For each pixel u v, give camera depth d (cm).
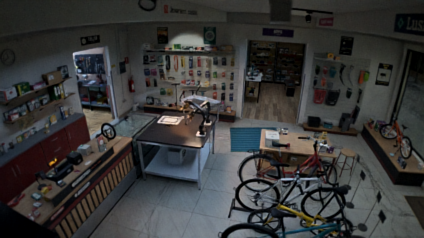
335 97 552.3
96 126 617.6
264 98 846.9
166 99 705.2
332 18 369.1
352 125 586.3
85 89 778.5
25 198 223.6
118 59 628.7
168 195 375.1
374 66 509.1
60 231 225.4
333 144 529.3
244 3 305.3
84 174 264.4
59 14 107.5
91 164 274.7
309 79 571.9
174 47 612.7
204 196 374.5
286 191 382.2
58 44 414.7
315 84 558.9
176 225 316.3
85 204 269.3
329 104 568.1
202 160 432.8
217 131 595.9
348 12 282.1
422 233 259.3
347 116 575.8
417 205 314.6
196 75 648.4
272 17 62.4
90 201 279.1
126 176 366.2
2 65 301.1
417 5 119.7
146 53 659.4
